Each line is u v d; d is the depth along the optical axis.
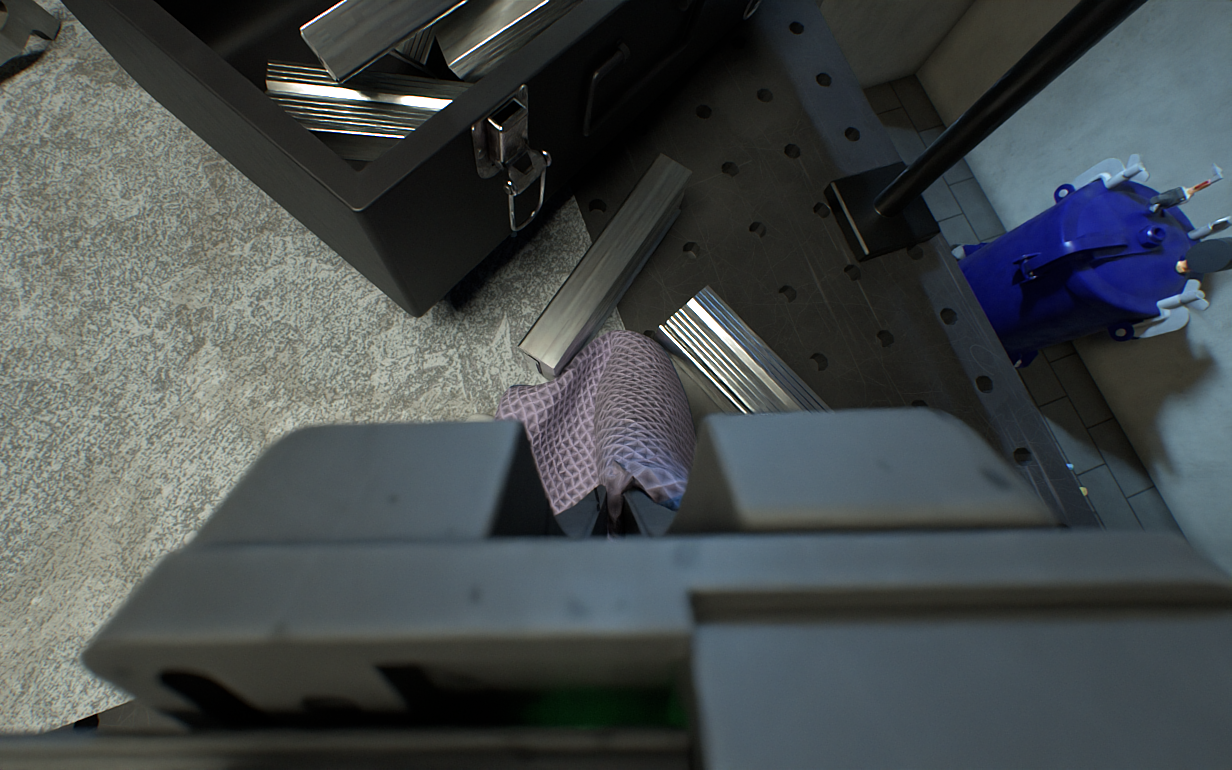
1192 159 0.966
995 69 1.250
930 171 0.267
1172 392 1.121
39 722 0.233
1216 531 1.129
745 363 0.273
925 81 1.440
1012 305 1.040
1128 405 1.215
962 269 1.173
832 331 0.303
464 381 0.282
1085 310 0.935
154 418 0.267
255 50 0.276
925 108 1.437
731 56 0.346
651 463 0.141
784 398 0.269
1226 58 0.882
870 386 0.296
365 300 0.289
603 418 0.193
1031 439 0.295
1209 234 0.904
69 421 0.264
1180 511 1.184
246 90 0.157
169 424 0.267
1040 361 1.275
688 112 0.333
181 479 0.261
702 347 0.272
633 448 0.150
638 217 0.264
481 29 0.246
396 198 0.164
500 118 0.181
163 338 0.277
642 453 0.148
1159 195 0.884
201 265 0.288
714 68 0.343
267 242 0.294
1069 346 1.290
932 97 1.436
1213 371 1.041
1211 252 0.848
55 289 0.280
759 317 0.302
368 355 0.282
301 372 0.277
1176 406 1.123
